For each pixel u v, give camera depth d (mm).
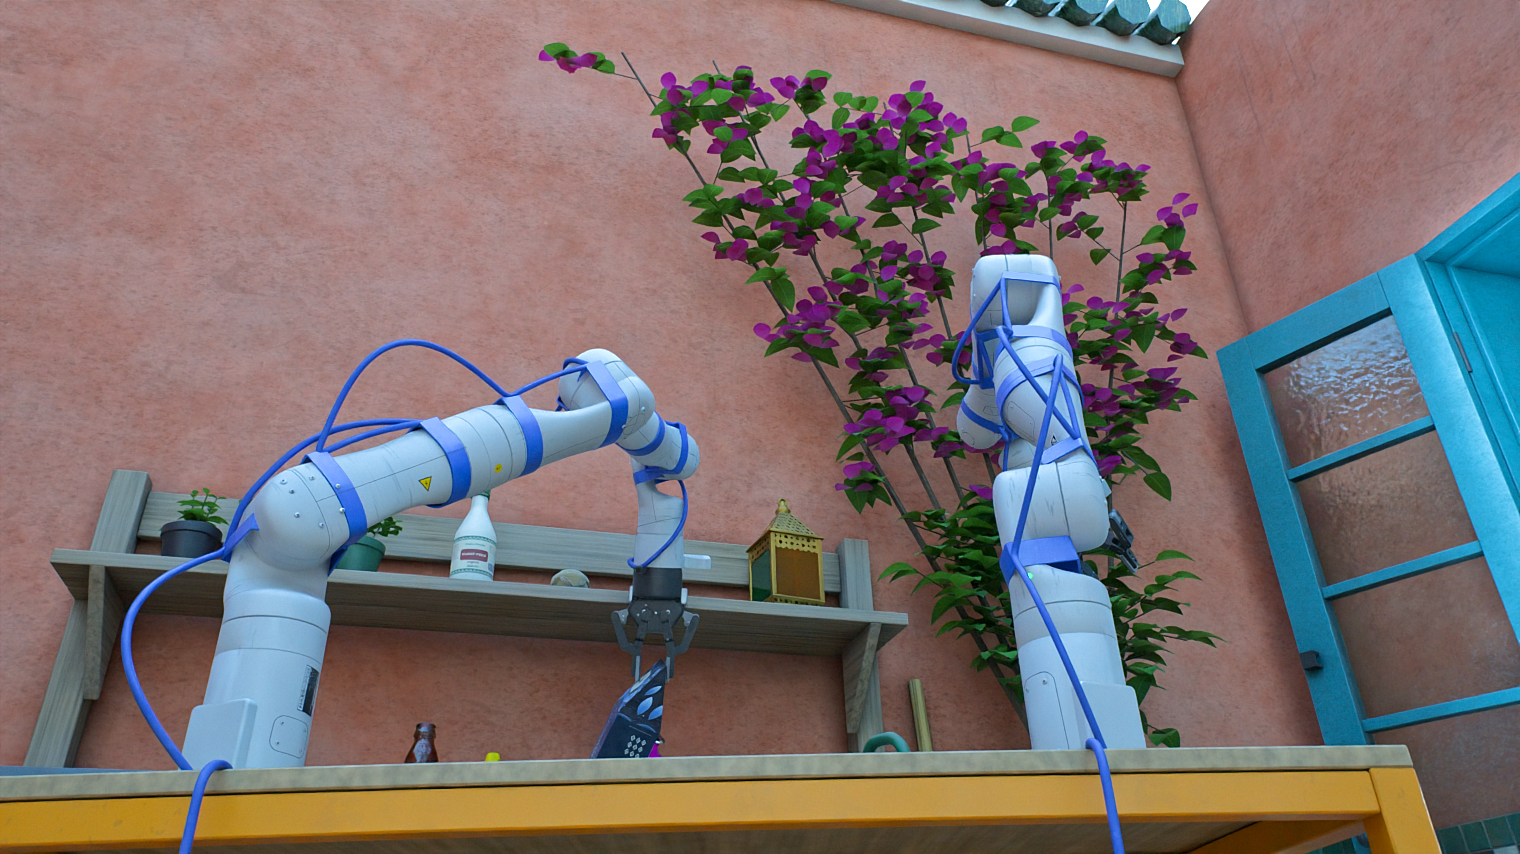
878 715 1953
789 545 1941
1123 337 2420
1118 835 735
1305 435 2366
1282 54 2800
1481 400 2139
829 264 2515
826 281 2339
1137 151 3025
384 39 2465
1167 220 2488
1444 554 2069
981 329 1461
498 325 2191
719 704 1944
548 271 2288
